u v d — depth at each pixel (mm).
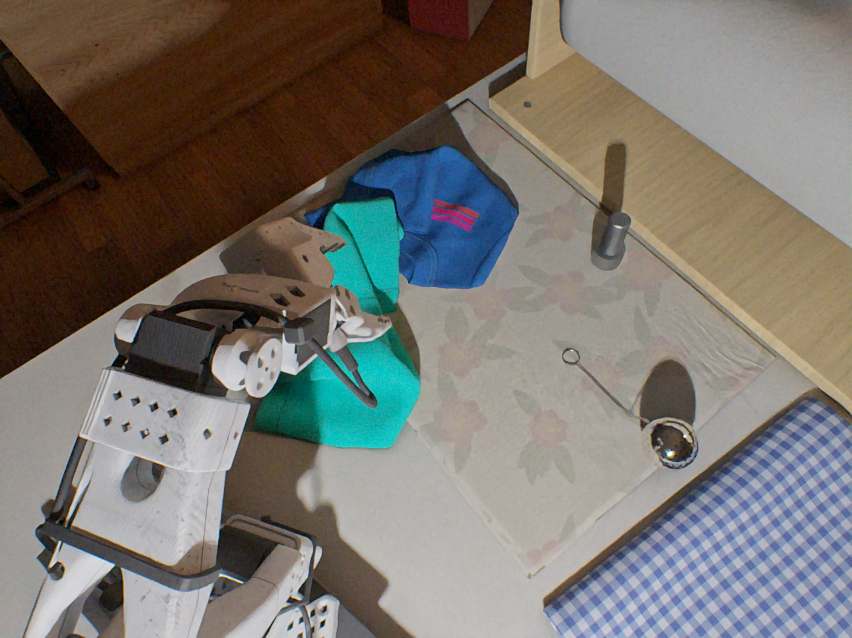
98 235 1814
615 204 578
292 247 280
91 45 1553
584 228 585
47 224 1855
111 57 1605
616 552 445
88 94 1639
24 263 1793
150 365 217
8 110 1979
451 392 521
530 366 524
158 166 1921
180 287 604
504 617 438
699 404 494
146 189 1880
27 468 531
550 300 552
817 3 419
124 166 1880
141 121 1794
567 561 451
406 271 577
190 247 1756
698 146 599
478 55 2004
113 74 1641
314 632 398
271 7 1784
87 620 438
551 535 459
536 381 518
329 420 514
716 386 499
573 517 464
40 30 1456
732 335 519
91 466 219
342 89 1996
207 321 252
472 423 506
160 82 1741
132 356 219
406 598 451
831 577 425
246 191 1833
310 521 484
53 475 525
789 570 430
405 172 613
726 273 531
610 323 535
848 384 475
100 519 214
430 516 477
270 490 499
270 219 632
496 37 2036
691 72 458
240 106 1983
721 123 461
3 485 526
